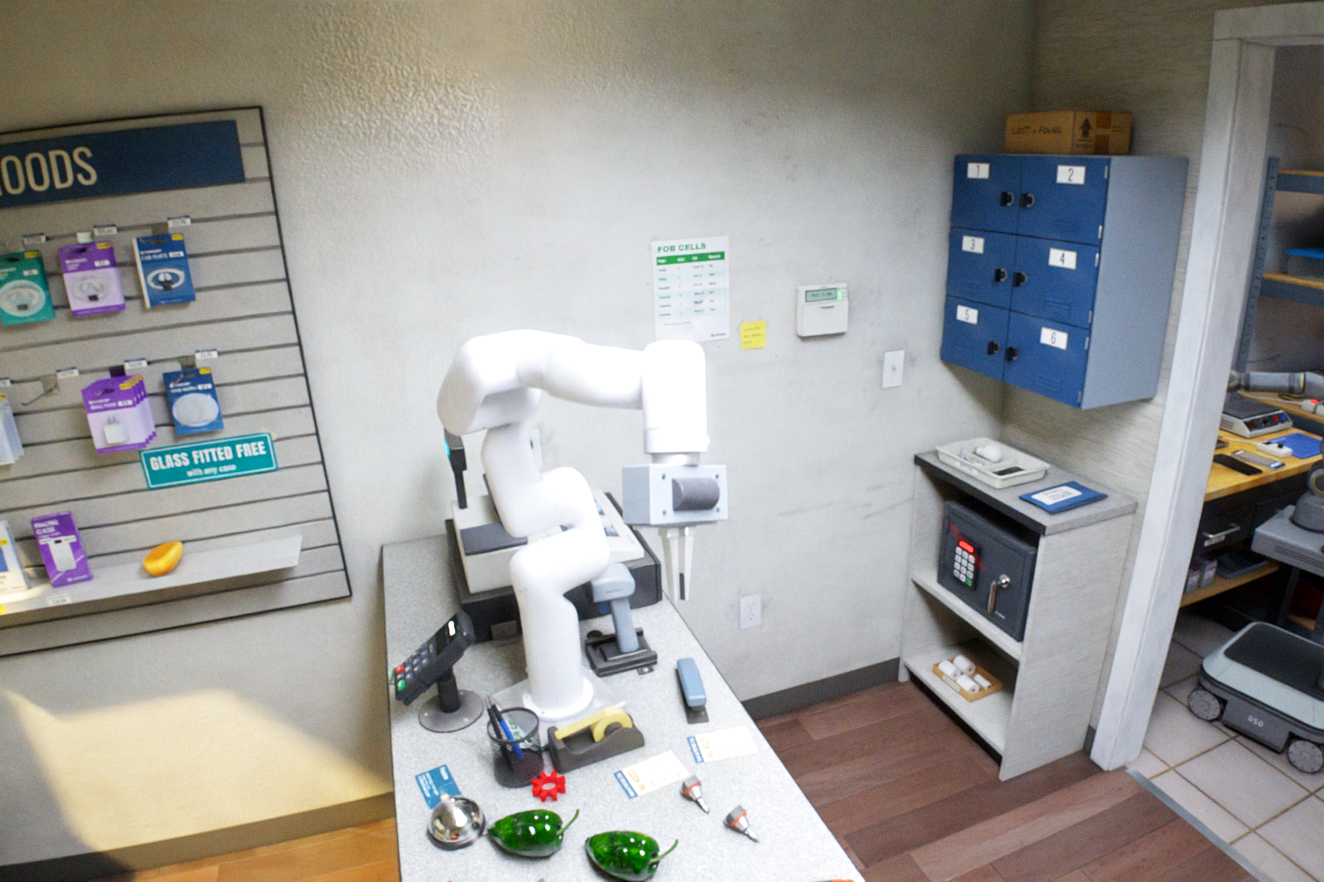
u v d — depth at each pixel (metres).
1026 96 2.236
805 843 1.086
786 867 1.049
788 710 2.683
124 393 1.592
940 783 2.336
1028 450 2.497
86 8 1.433
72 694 1.851
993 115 2.219
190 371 1.684
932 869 2.039
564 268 1.946
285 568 1.927
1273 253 2.832
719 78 1.924
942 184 2.234
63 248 1.519
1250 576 2.654
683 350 0.901
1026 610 2.194
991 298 2.156
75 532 1.666
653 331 2.078
